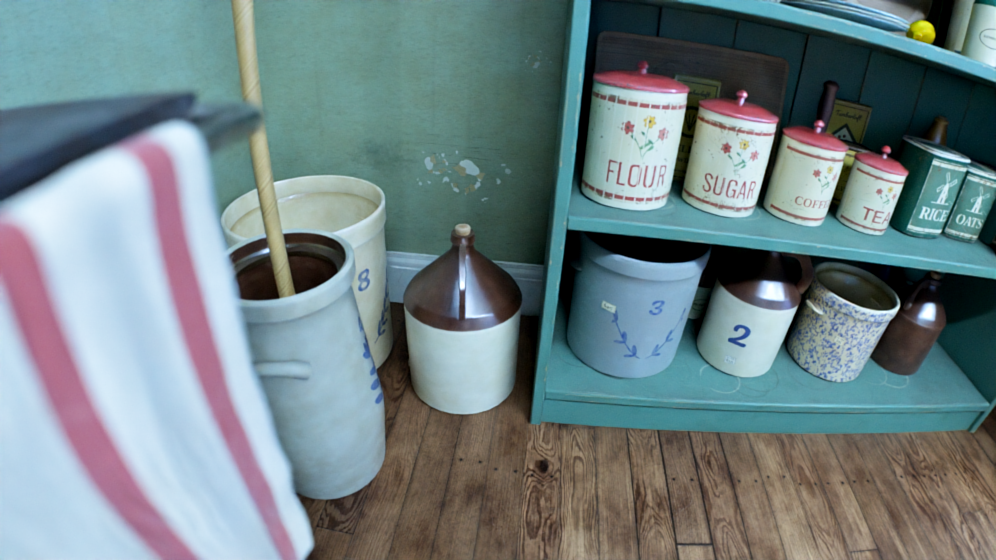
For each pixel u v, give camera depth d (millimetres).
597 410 919
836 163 683
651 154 690
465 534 722
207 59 828
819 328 905
